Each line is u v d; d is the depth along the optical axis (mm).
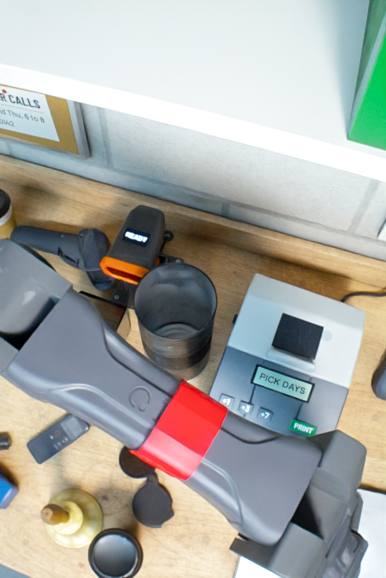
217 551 622
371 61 312
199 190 829
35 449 669
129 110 378
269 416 636
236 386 652
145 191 876
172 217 878
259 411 638
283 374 651
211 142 730
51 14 414
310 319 689
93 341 290
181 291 717
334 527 320
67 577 584
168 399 283
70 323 292
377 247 817
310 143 353
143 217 711
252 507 261
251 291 709
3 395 720
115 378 282
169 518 639
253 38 410
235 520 272
